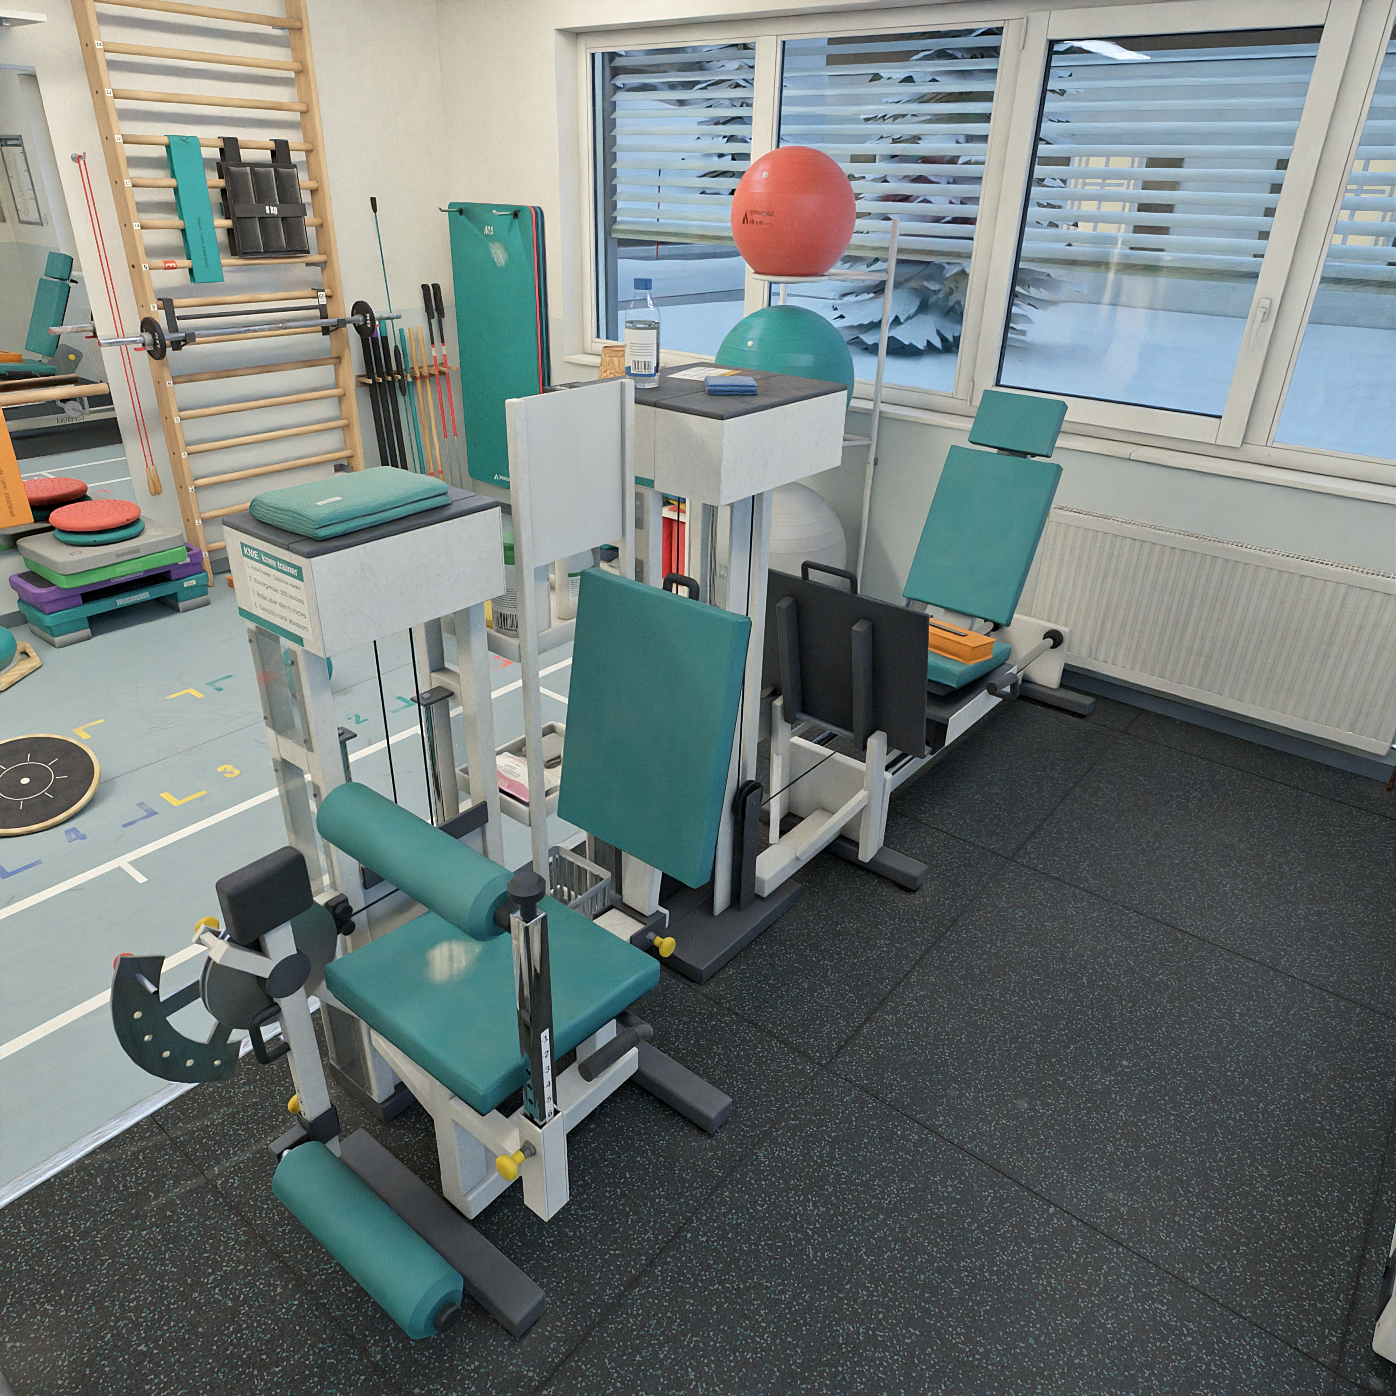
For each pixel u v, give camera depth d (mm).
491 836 2031
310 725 1624
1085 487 3640
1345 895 2799
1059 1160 2011
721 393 1941
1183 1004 2407
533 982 1334
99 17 3767
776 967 2483
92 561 3902
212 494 4657
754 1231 1858
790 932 2600
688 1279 1773
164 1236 1819
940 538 3150
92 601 4048
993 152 3568
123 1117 2040
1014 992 2428
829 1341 1685
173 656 3959
